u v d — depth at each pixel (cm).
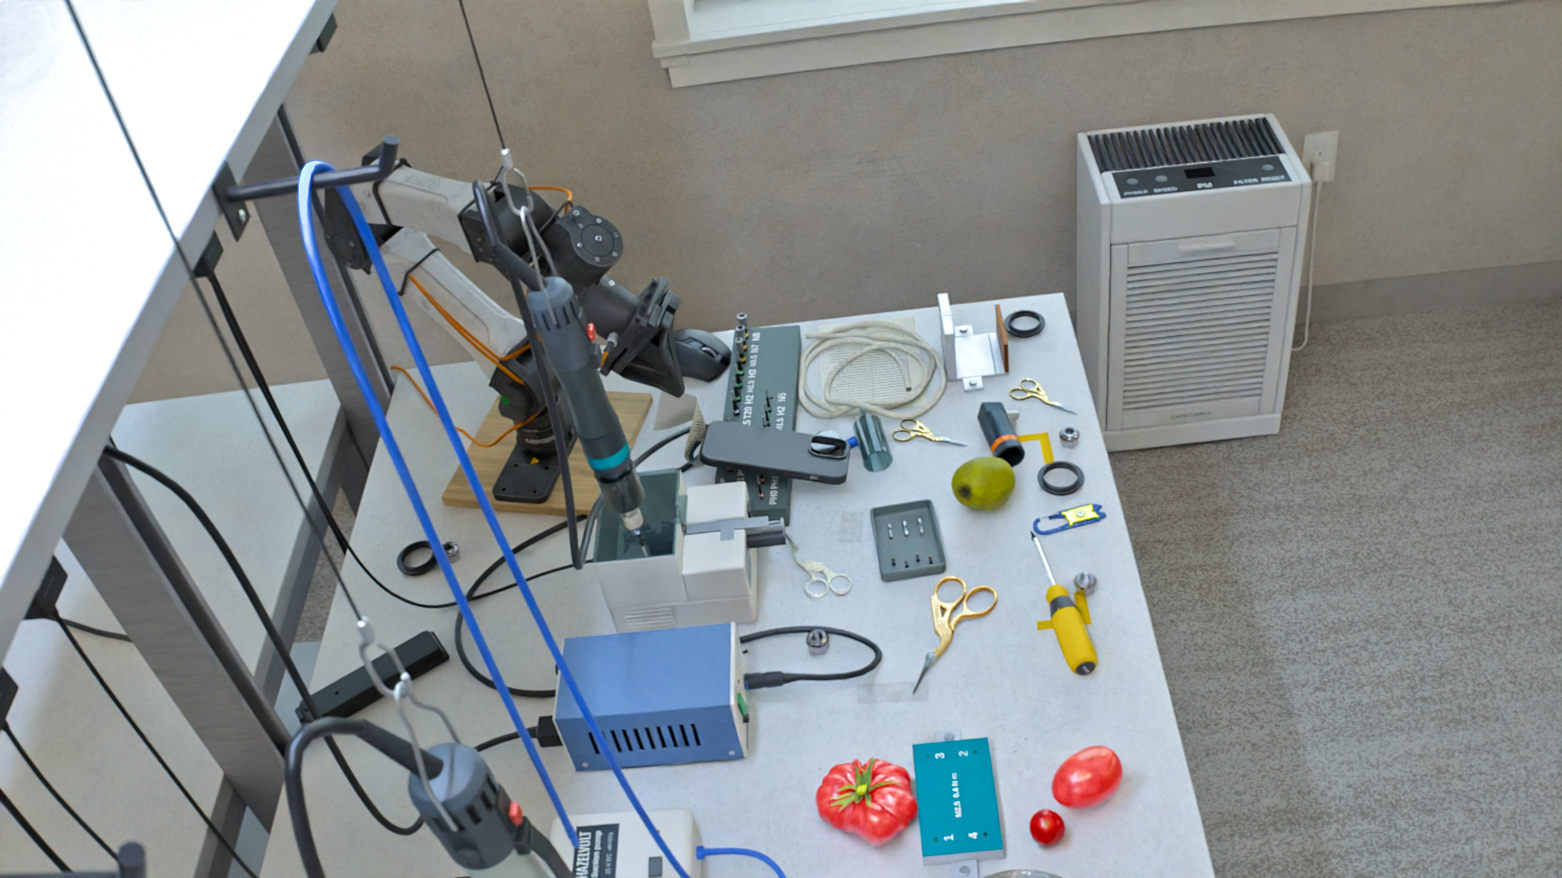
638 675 130.1
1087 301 260.4
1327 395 276.3
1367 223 276.5
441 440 173.6
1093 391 265.6
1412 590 237.0
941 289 286.6
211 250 118.4
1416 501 252.1
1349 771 212.6
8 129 71.5
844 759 130.9
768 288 285.7
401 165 150.2
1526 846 197.8
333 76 250.7
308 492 169.6
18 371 53.5
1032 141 263.3
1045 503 152.0
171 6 80.9
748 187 269.3
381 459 172.4
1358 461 261.7
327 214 153.0
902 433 163.3
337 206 150.8
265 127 69.8
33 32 82.0
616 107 257.0
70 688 150.0
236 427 181.3
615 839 119.8
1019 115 259.5
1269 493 258.8
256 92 69.4
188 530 167.3
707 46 245.8
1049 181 269.4
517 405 157.7
